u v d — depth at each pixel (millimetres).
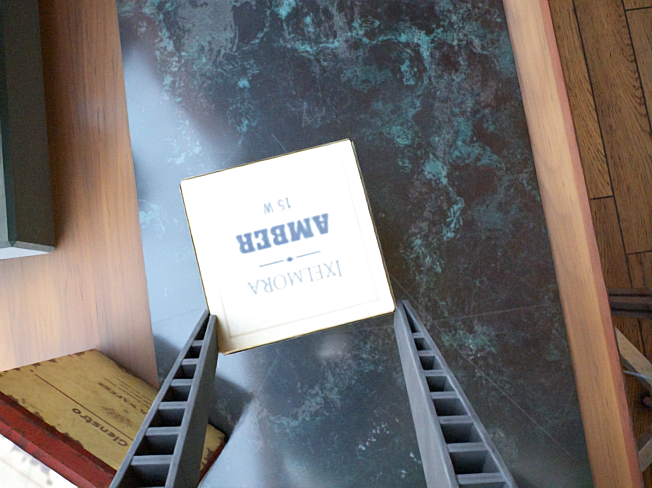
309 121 309
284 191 184
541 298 300
